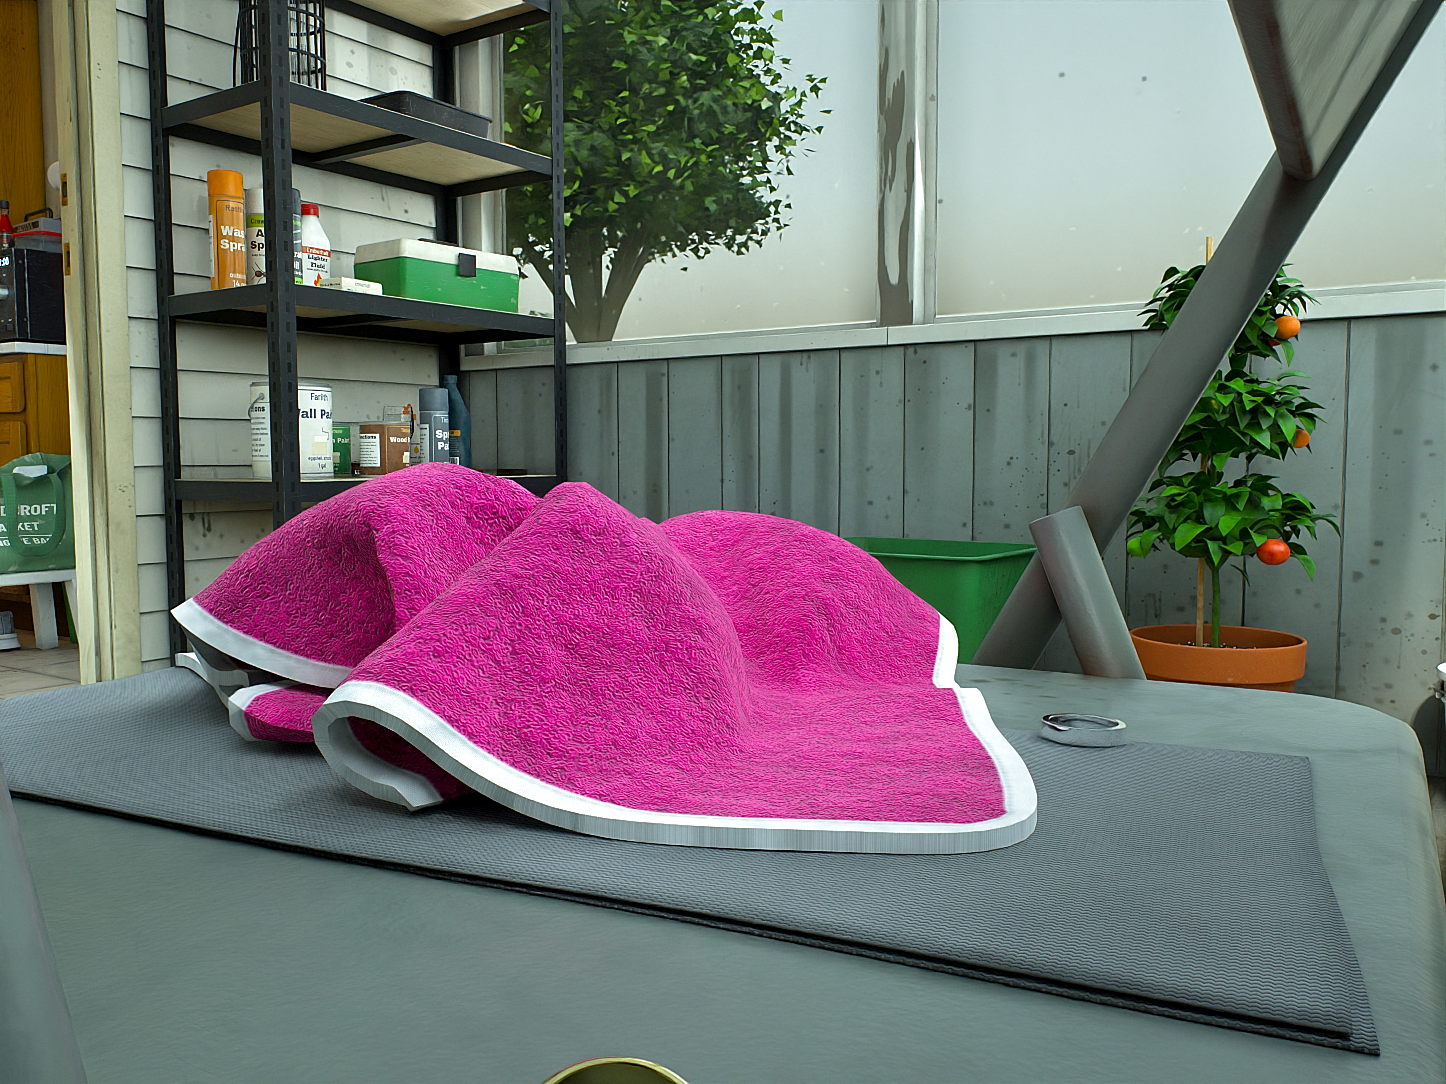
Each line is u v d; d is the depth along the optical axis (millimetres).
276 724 289
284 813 247
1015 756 277
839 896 201
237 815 245
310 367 2802
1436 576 1931
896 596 407
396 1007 165
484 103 3101
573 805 234
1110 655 410
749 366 2648
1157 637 1987
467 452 2791
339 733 250
